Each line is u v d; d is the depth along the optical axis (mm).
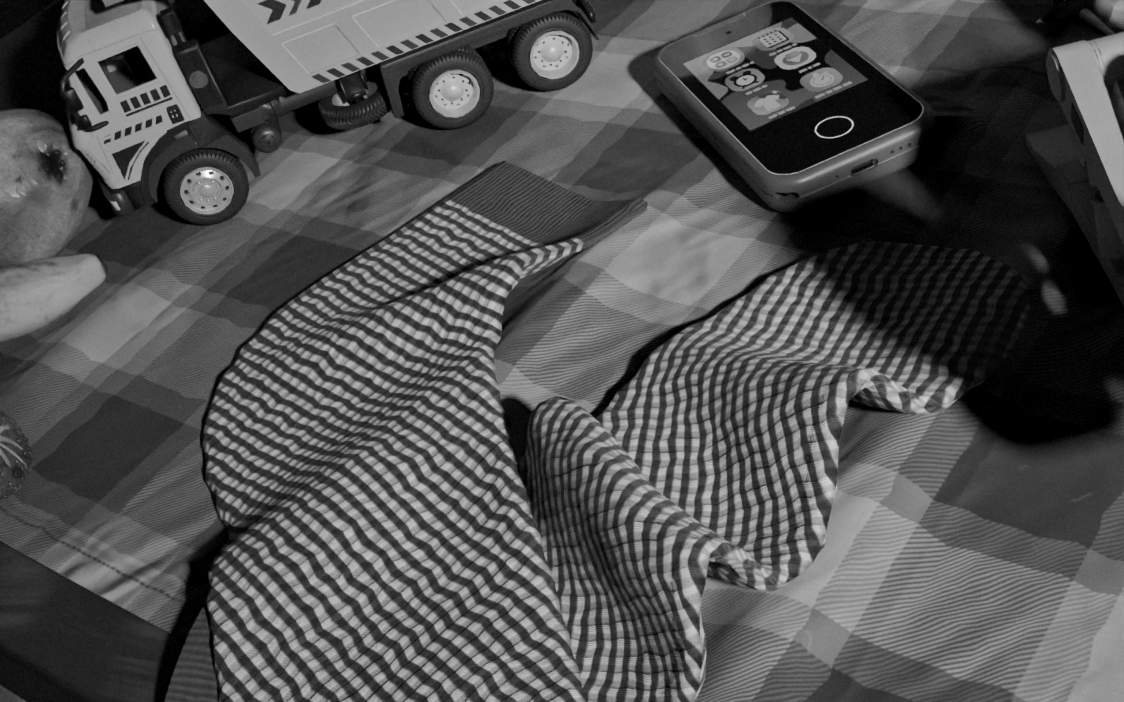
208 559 438
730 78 539
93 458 492
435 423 436
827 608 355
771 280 460
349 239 555
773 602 358
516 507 401
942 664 342
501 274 472
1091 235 427
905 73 538
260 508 435
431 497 416
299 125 638
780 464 377
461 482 417
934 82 529
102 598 439
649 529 342
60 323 564
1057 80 402
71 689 415
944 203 474
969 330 404
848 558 363
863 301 440
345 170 596
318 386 479
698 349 434
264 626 389
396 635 381
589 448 376
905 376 398
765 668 345
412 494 416
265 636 388
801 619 353
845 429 404
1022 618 346
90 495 477
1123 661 330
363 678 373
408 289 510
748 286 469
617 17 635
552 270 497
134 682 408
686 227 500
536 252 476
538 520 398
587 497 366
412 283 512
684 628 332
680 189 514
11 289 544
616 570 353
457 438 430
